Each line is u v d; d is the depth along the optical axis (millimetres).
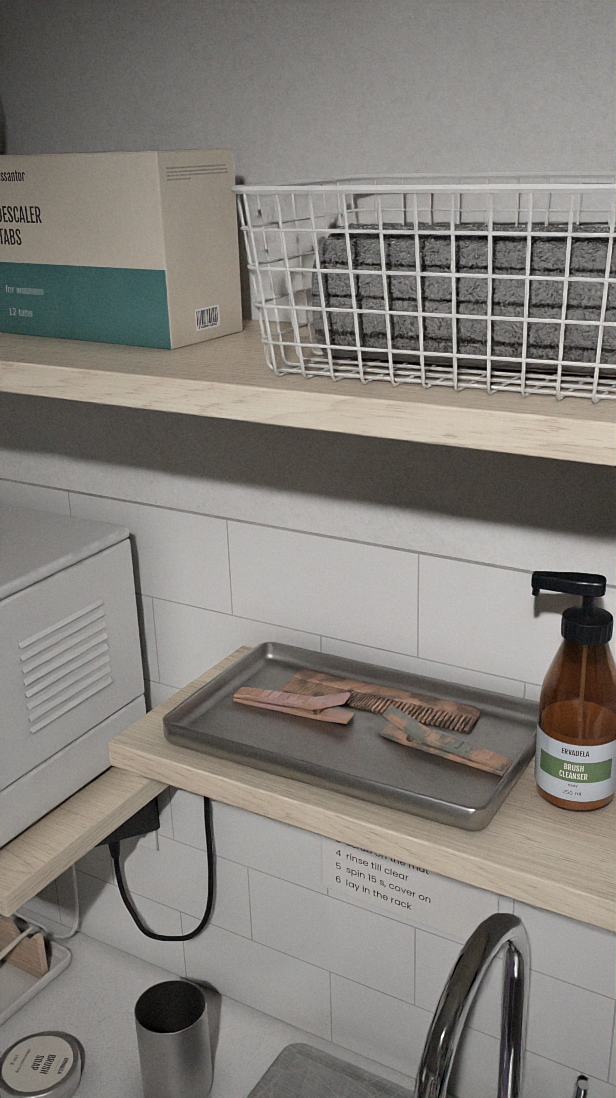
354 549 945
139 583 1096
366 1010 1133
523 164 768
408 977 1085
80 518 1057
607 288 568
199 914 1221
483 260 650
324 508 956
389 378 666
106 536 1006
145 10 883
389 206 831
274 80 845
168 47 883
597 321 579
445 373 692
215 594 1047
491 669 914
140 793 1046
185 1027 1148
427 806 766
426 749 850
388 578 937
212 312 829
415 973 1078
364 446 913
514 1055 946
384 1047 1137
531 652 889
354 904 1090
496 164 778
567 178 756
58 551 971
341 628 982
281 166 867
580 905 699
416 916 1049
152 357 772
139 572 1090
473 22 754
